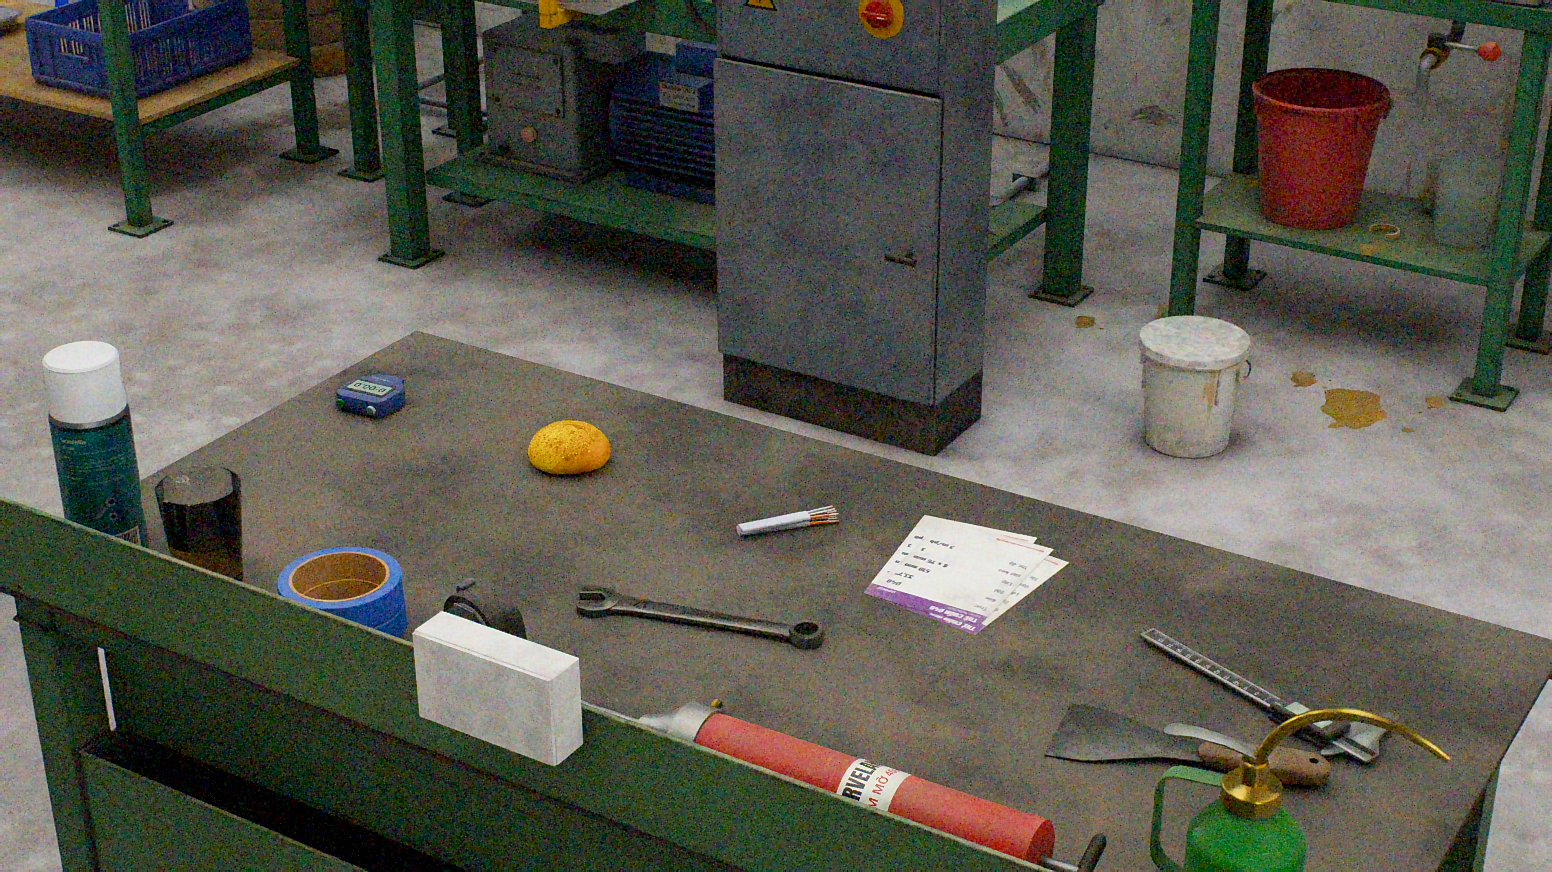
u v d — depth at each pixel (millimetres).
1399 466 3958
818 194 3889
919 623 1881
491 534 2019
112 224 5012
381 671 1714
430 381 2302
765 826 1559
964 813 1555
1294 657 1832
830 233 3907
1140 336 3969
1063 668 1819
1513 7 3879
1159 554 1981
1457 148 4912
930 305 3854
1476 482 3904
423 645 1614
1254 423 4110
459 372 2320
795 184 3906
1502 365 4325
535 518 2045
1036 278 4714
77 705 2008
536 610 1903
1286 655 1834
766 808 1551
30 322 4539
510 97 4706
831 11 3752
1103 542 2000
